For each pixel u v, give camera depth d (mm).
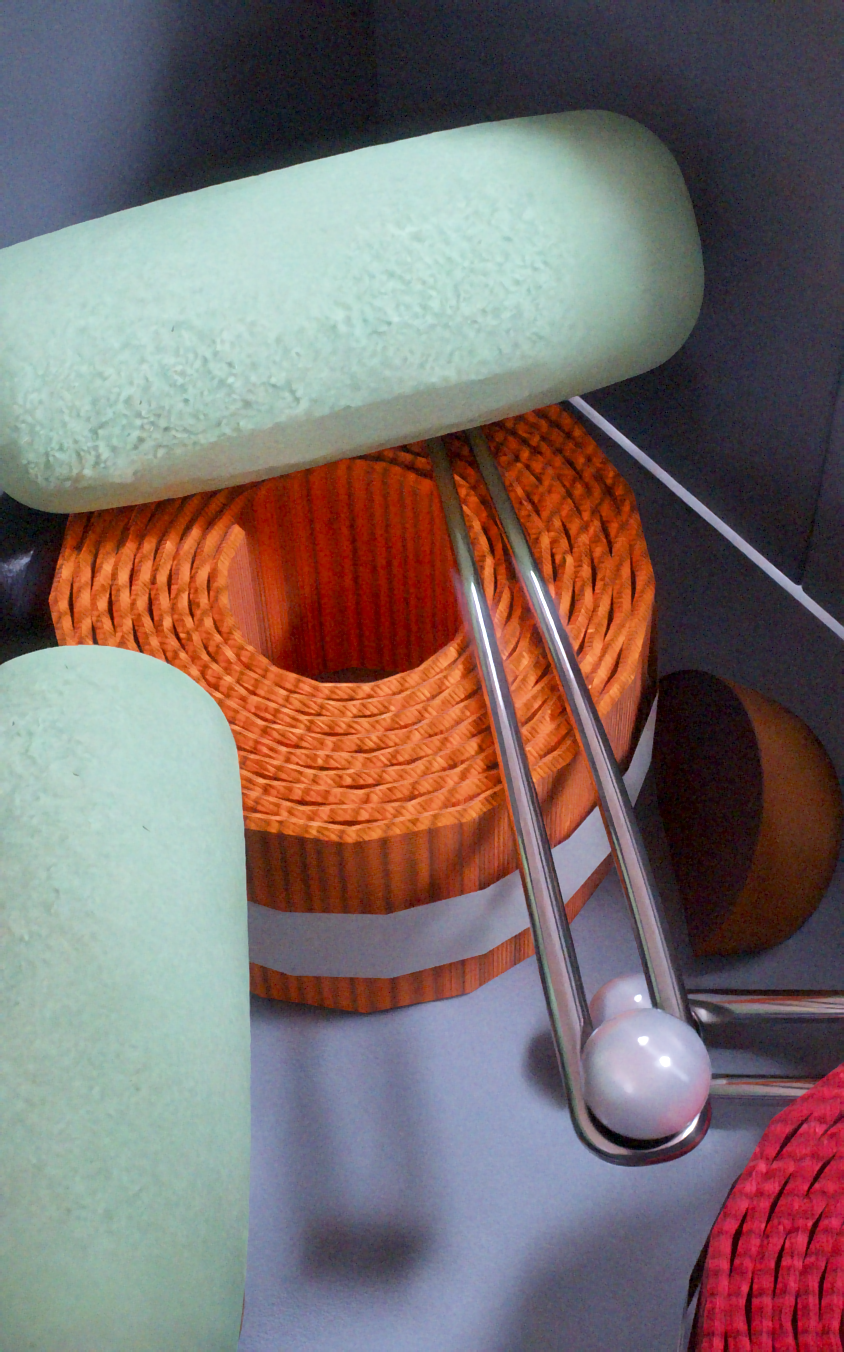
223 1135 266
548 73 358
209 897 278
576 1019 291
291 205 312
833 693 376
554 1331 328
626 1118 276
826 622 398
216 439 314
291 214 311
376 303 309
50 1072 260
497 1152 340
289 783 313
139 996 266
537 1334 327
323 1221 336
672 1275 331
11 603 332
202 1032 269
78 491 318
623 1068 275
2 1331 248
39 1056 261
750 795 339
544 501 334
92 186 370
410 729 317
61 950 267
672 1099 275
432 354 312
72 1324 248
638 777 344
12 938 268
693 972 353
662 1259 332
